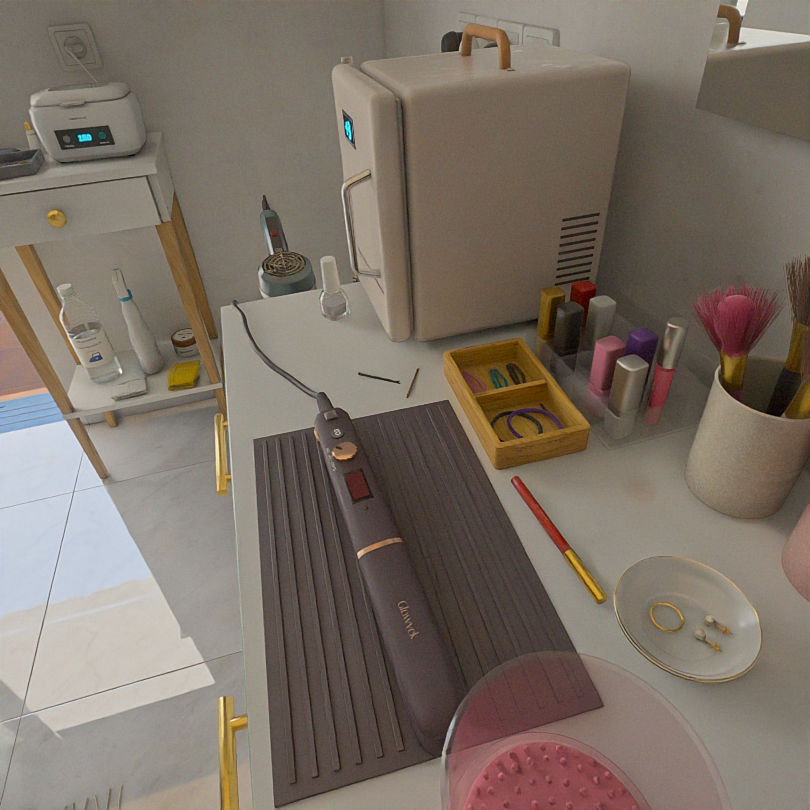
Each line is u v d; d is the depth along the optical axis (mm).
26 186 1100
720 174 498
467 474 475
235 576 1311
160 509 1485
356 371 605
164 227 1234
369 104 469
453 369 550
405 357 620
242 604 393
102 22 1226
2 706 1107
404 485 468
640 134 585
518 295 618
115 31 1241
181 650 1177
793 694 328
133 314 1465
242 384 597
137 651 1180
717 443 405
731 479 407
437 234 549
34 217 1139
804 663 341
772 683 333
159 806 960
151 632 1212
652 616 364
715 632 356
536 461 484
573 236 593
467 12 915
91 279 1534
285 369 615
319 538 430
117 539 1415
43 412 1837
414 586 349
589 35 630
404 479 475
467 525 432
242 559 423
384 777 306
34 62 1234
